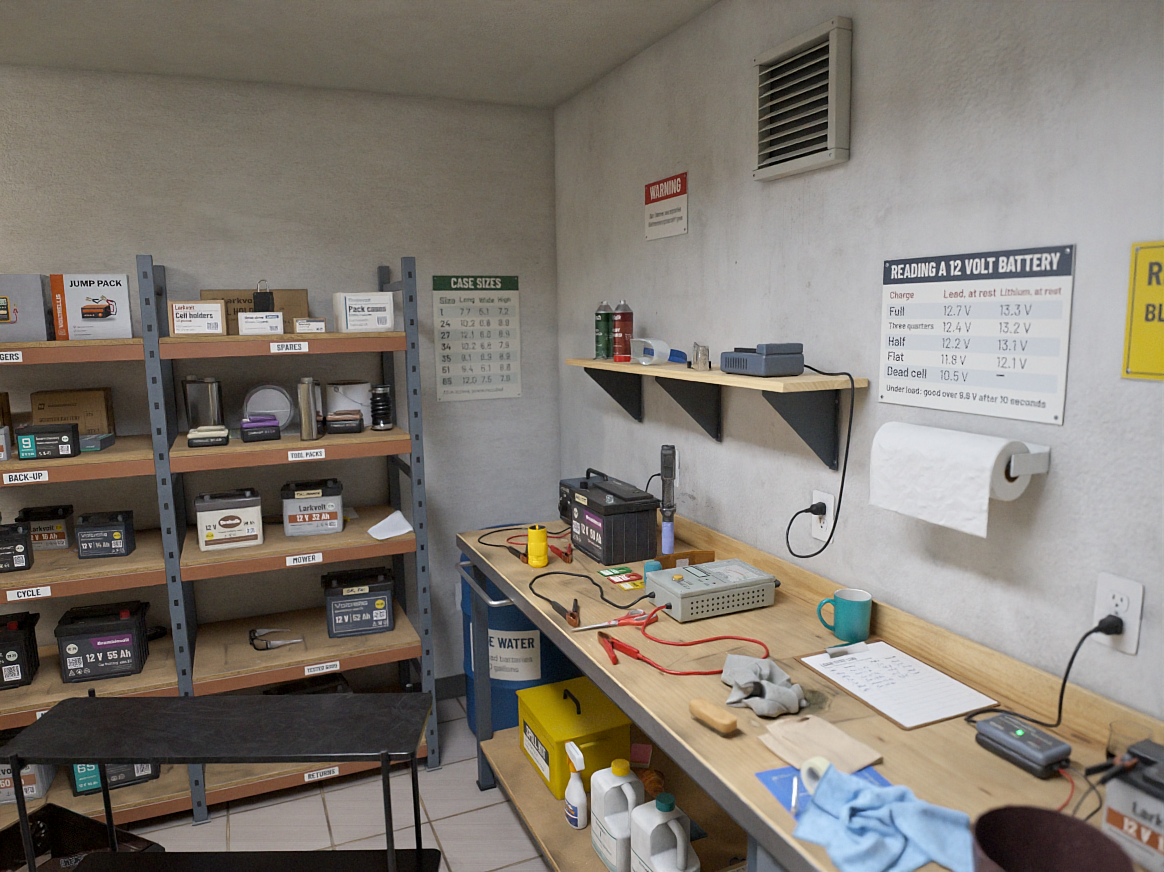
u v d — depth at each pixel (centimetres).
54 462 218.7
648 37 234.8
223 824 247.2
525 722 250.7
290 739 147.5
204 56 241.9
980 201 140.4
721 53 208.9
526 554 226.5
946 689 143.5
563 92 292.3
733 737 129.8
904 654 158.9
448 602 325.2
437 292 305.9
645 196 251.9
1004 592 141.9
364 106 286.1
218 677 244.6
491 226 311.6
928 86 148.6
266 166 275.5
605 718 238.1
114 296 226.9
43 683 237.4
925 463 140.6
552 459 335.8
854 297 171.4
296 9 207.3
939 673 150.0
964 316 145.1
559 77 273.7
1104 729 123.7
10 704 223.8
